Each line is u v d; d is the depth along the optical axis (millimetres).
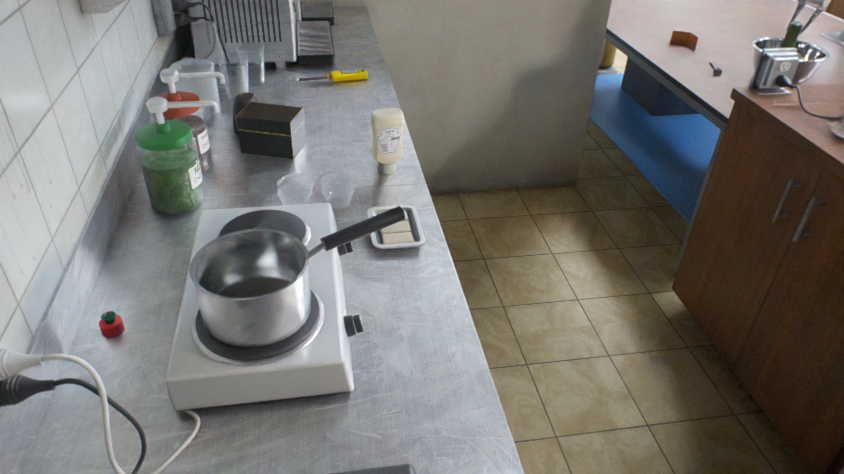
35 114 932
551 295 2516
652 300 2512
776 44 2611
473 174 3095
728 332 2110
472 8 2626
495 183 3147
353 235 937
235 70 1944
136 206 1311
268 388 882
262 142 1487
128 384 927
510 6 2648
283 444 852
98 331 1013
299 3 2259
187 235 1234
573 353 2259
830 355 1686
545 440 1951
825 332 1697
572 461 1893
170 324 1032
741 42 2909
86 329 1016
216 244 922
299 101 1771
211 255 921
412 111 2847
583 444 1944
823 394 1720
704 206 2193
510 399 2078
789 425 1857
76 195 1067
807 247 1739
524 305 2461
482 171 3093
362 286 1126
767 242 1894
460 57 2739
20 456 804
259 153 1506
